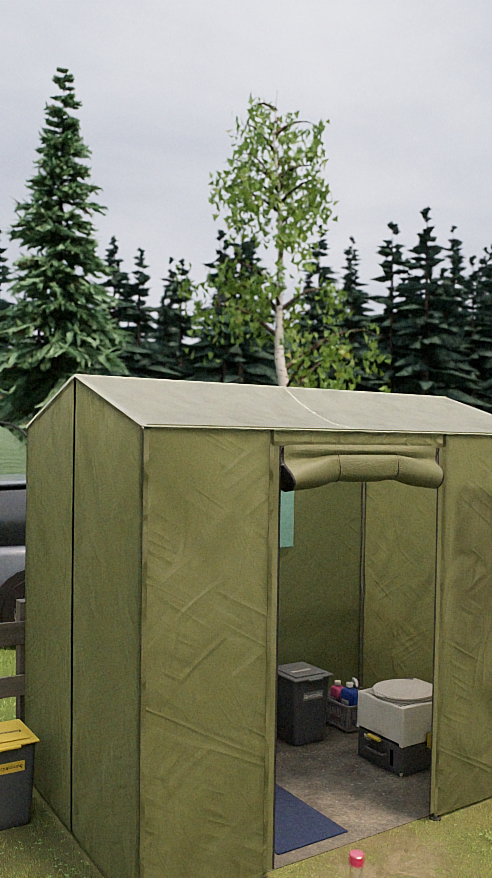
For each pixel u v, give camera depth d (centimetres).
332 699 500.0
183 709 296.4
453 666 373.2
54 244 2599.4
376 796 393.0
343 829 357.4
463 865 327.4
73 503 345.0
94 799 320.7
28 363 2352.4
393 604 504.3
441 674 368.8
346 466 330.7
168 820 291.6
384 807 380.9
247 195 1654.7
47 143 2468.9
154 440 286.2
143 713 284.7
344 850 339.9
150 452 285.4
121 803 298.2
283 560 494.9
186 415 315.1
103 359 2377.0
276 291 1679.2
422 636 482.3
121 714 301.9
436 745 367.6
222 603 304.8
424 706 424.2
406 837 351.7
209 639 302.5
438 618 367.1
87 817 328.5
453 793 374.8
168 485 289.7
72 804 344.6
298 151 1783.1
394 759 420.2
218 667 305.3
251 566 311.0
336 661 520.9
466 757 378.4
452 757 373.7
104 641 318.5
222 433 301.9
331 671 518.2
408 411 421.1
